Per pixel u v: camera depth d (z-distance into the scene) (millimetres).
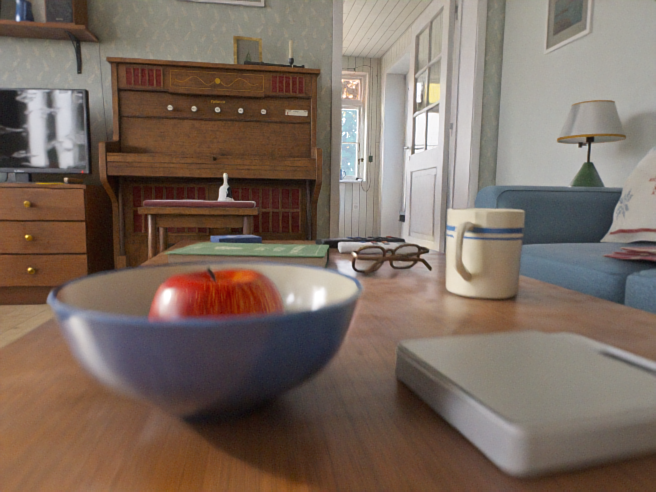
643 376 215
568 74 2280
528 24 2610
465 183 2982
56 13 2304
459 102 3065
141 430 198
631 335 350
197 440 190
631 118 1900
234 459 177
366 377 260
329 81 2732
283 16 2649
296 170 2256
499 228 456
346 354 298
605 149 2041
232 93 2342
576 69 2223
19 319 1978
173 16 2558
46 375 256
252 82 2395
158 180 2341
